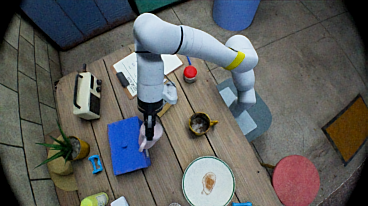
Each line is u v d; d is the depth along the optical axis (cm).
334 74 155.7
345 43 166.9
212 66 164.9
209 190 64.6
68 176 96.4
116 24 182.6
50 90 140.2
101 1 150.9
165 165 68.9
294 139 139.2
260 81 157.4
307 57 163.0
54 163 90.3
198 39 40.1
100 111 77.8
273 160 135.2
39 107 117.5
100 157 71.2
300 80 155.6
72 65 174.9
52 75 152.3
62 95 81.3
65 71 173.1
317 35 171.1
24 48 121.7
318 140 137.4
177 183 66.5
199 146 70.6
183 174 67.5
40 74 133.7
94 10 155.5
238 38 51.5
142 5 168.2
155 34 32.5
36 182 86.4
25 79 112.3
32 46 134.4
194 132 65.7
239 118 116.6
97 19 165.5
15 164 76.8
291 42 169.4
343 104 145.7
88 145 71.8
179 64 82.5
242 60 48.5
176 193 65.4
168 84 49.2
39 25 138.5
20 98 100.7
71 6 140.4
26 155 88.0
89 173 69.2
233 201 63.3
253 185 64.6
